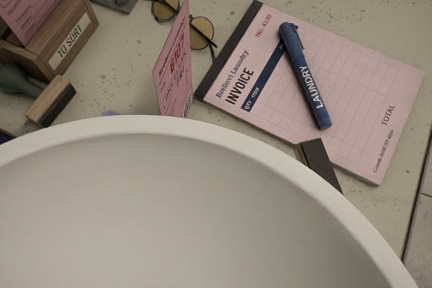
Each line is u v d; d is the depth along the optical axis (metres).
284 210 0.183
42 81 0.420
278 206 0.184
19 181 0.182
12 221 0.193
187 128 0.168
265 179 0.176
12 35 0.382
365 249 0.147
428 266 1.207
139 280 0.228
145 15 0.456
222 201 0.202
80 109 0.411
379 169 0.374
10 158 0.165
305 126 0.393
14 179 0.179
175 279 0.227
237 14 0.456
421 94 0.415
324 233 0.171
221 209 0.206
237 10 0.458
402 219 0.365
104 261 0.224
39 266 0.211
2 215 0.188
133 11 0.458
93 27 0.442
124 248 0.225
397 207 0.370
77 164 0.189
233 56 0.425
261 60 0.423
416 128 0.400
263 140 0.396
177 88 0.329
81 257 0.220
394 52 0.435
